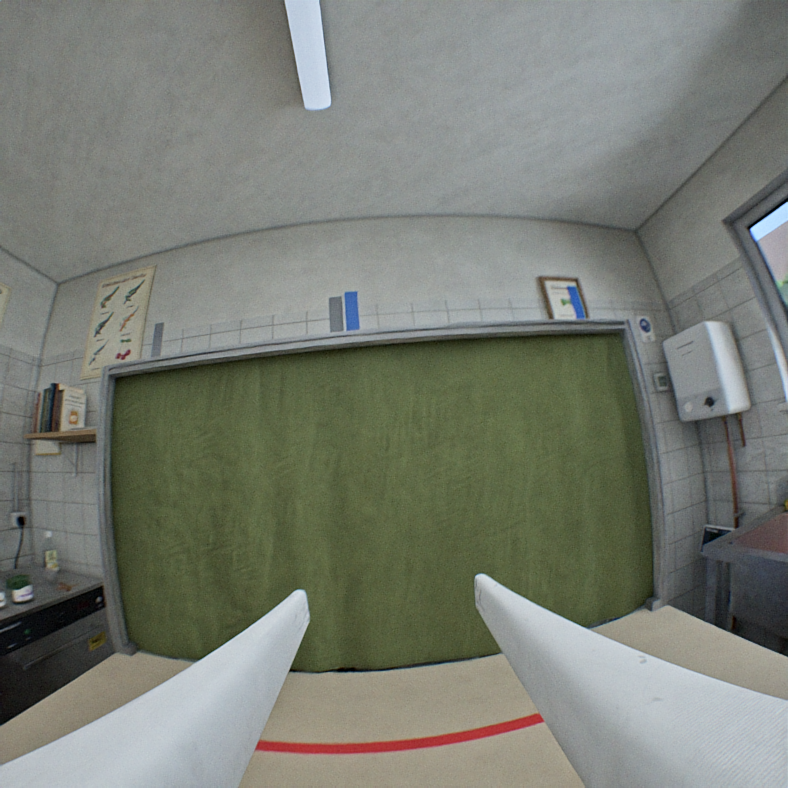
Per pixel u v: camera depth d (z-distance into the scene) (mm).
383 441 676
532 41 571
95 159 749
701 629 411
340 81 719
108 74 495
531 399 700
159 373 712
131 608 588
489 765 282
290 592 610
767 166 588
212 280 1314
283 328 1264
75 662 708
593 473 663
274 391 704
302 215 1319
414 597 613
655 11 376
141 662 513
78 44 373
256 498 653
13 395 1051
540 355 721
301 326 1266
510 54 623
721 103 572
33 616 618
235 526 638
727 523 981
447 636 592
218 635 590
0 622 489
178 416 694
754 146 605
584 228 1413
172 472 665
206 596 610
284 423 687
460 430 681
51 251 1084
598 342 724
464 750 319
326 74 653
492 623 66
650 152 896
